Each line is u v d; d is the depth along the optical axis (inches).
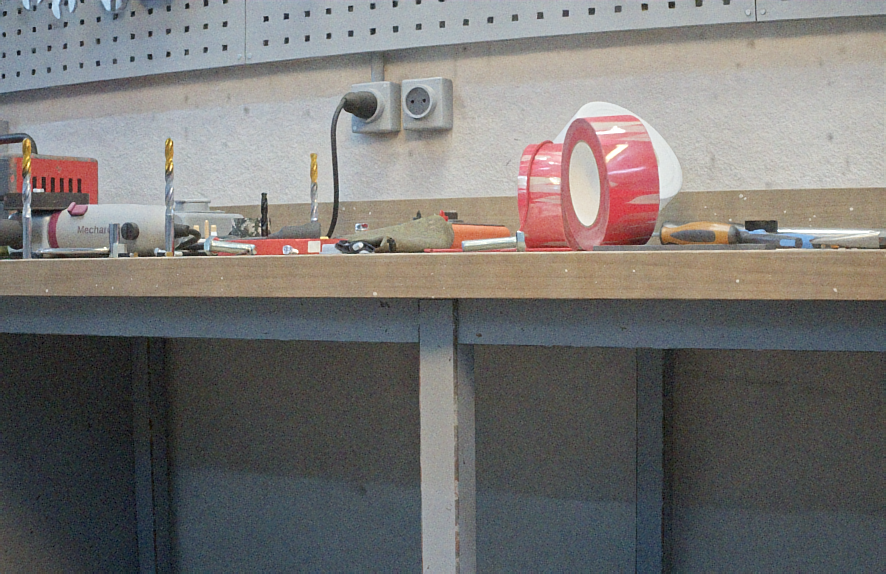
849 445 69.10
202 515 88.28
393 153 80.78
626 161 47.42
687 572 73.38
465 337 50.10
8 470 77.27
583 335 47.99
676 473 73.51
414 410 80.75
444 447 50.43
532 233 59.93
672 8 71.53
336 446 83.32
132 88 89.72
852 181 68.56
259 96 85.01
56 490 80.86
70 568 81.80
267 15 82.33
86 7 89.07
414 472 80.91
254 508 86.33
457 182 78.92
